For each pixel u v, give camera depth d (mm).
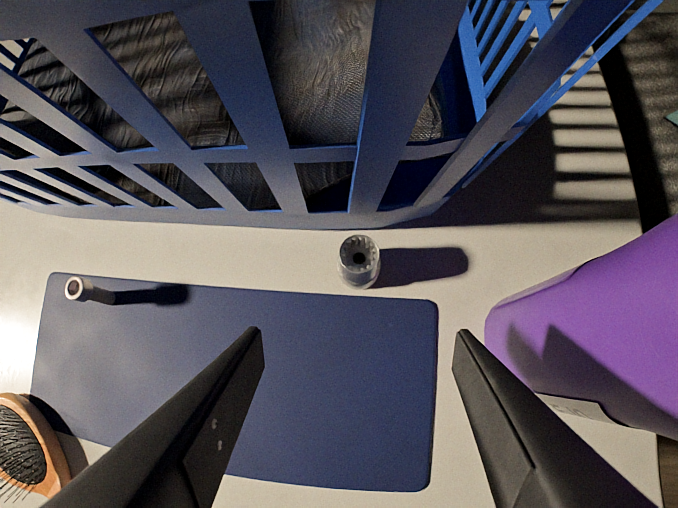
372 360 248
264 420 240
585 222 267
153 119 112
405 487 222
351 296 261
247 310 262
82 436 240
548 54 79
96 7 60
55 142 258
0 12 60
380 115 109
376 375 245
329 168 236
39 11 60
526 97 103
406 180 279
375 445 232
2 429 208
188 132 274
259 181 262
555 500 52
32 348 263
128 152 140
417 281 263
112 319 265
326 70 257
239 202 209
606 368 108
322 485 226
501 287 258
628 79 398
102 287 273
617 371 102
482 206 275
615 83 428
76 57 76
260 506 225
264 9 300
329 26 272
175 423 76
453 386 241
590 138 288
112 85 90
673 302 78
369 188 179
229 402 96
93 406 247
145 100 100
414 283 262
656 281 86
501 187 279
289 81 271
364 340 252
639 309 93
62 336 263
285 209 219
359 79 239
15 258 288
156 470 62
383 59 82
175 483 64
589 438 222
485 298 256
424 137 223
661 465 1004
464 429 232
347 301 260
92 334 263
